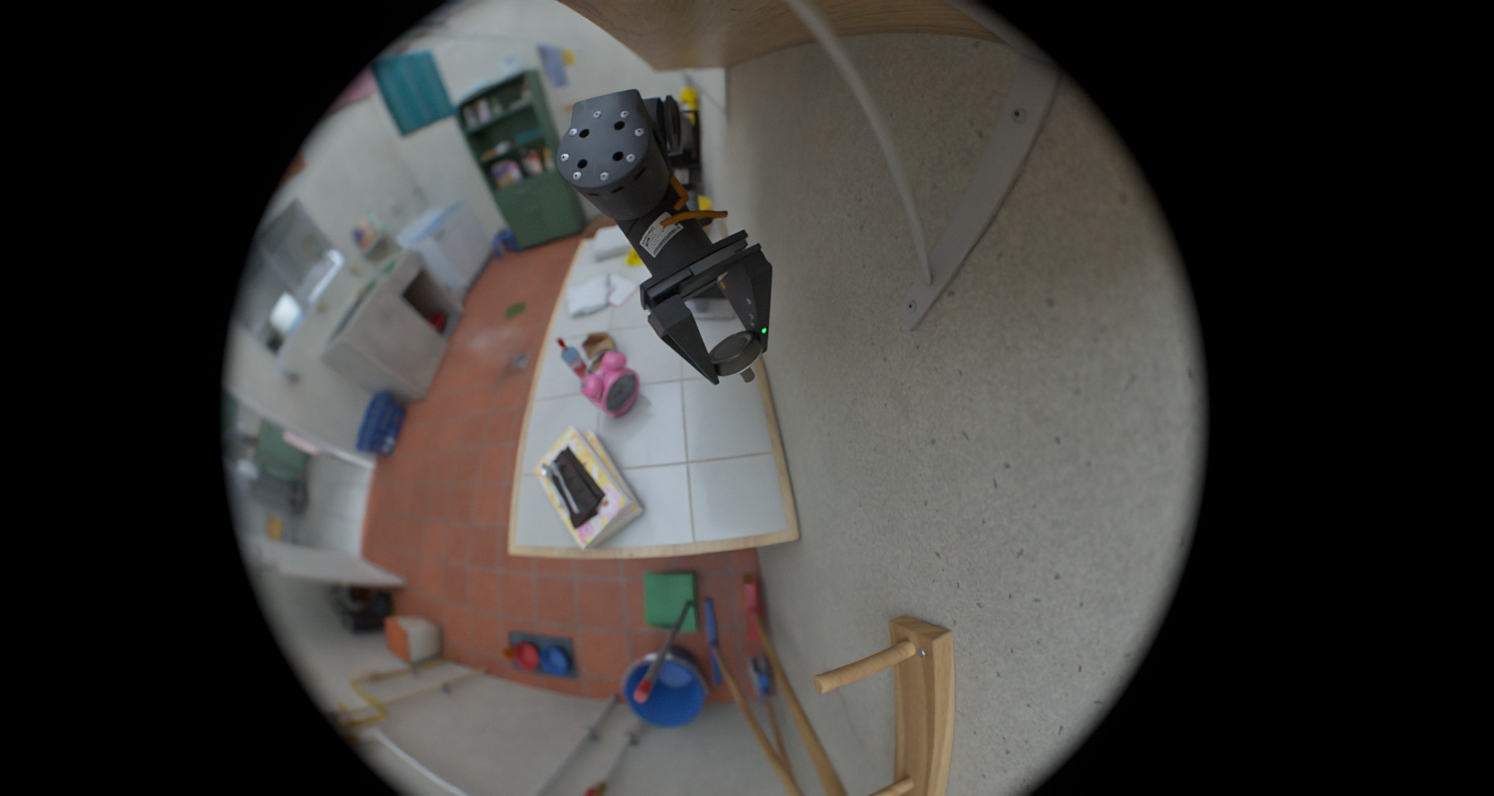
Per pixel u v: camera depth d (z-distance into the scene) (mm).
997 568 90
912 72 63
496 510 1193
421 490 1224
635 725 601
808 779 320
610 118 97
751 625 877
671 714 662
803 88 173
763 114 299
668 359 642
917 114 81
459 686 593
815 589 395
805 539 444
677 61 259
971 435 116
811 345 343
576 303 742
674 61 256
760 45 150
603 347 604
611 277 799
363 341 946
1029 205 51
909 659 128
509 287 2087
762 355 648
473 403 1507
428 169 1266
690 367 629
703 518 481
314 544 855
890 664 122
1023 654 56
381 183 896
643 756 472
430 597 928
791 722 539
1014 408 87
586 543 407
